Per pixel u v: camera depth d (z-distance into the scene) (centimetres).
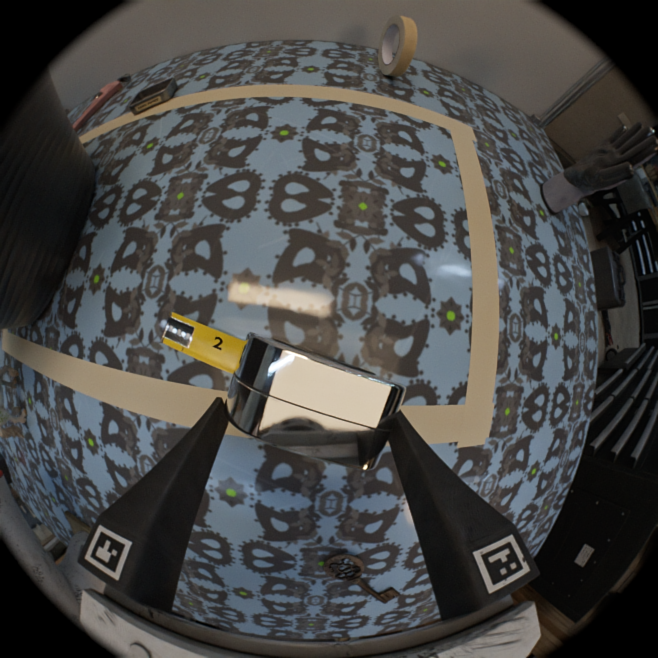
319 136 19.6
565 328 21.6
